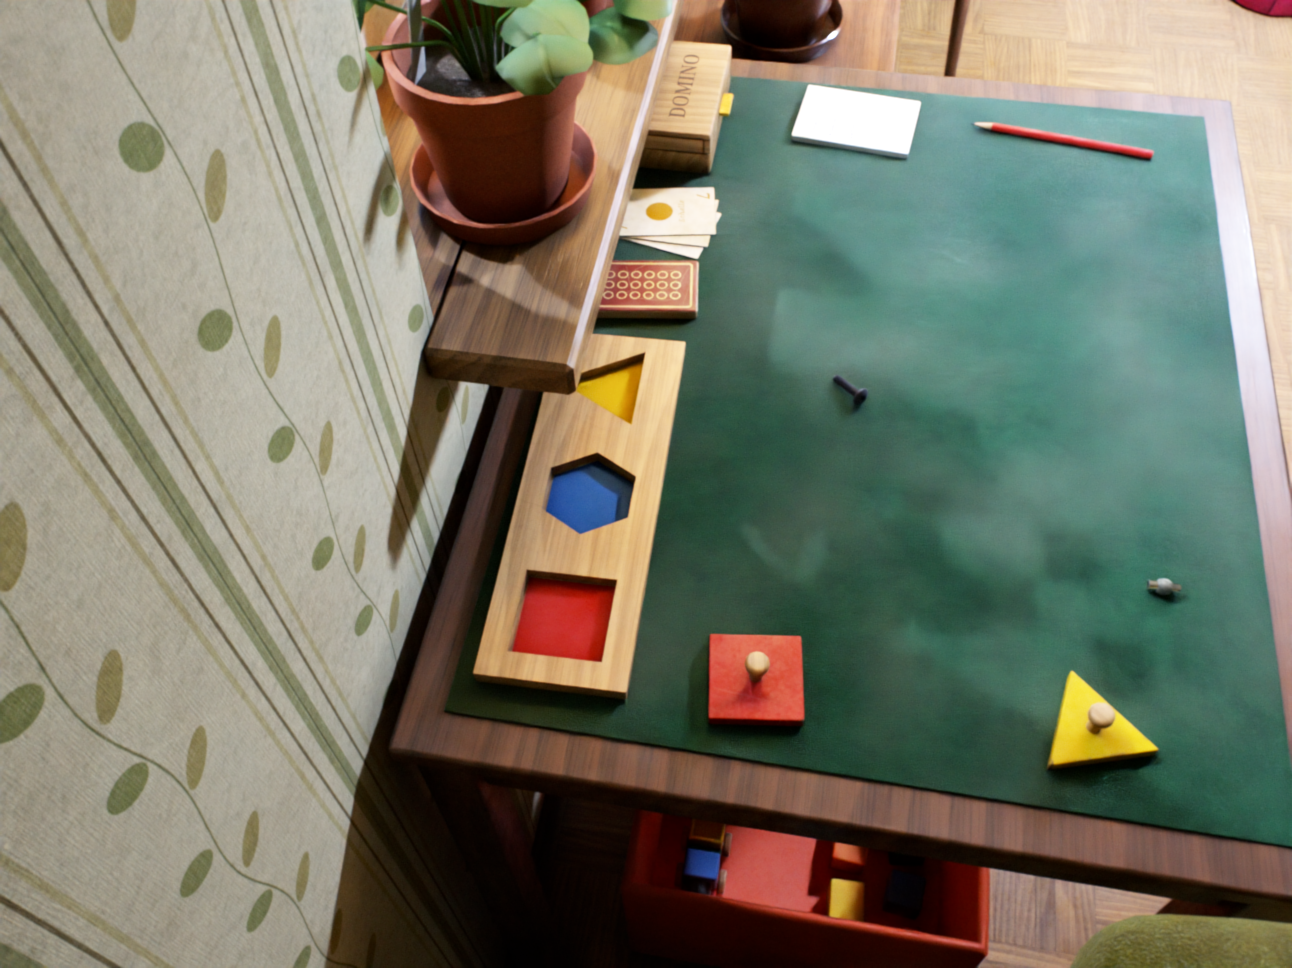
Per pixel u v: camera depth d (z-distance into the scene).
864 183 1.023
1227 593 0.781
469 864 0.945
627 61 0.700
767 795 0.716
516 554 0.804
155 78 0.427
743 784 0.720
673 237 0.989
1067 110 1.069
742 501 0.837
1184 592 0.783
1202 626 0.768
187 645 0.505
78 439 0.410
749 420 0.878
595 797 0.793
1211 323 0.917
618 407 0.884
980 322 0.926
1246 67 2.238
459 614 0.795
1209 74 2.230
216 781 0.549
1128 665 0.754
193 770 0.525
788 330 0.928
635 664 0.767
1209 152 1.033
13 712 0.394
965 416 0.874
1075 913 1.364
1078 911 1.365
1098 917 1.361
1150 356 0.900
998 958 1.339
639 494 0.829
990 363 0.902
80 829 0.443
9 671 0.389
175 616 0.491
